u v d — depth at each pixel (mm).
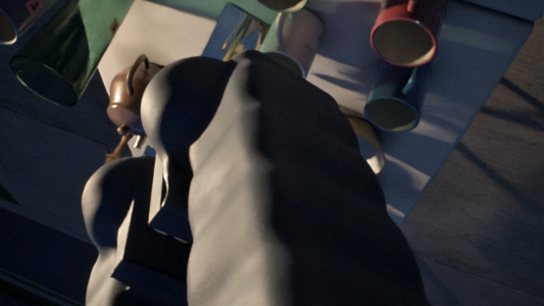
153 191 115
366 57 771
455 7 639
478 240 2637
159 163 122
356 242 74
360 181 94
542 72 1585
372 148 925
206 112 113
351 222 77
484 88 733
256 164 82
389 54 631
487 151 2013
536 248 2491
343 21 728
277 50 689
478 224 2504
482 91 740
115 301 117
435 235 2764
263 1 624
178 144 116
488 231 2524
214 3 793
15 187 5288
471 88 743
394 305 66
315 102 112
